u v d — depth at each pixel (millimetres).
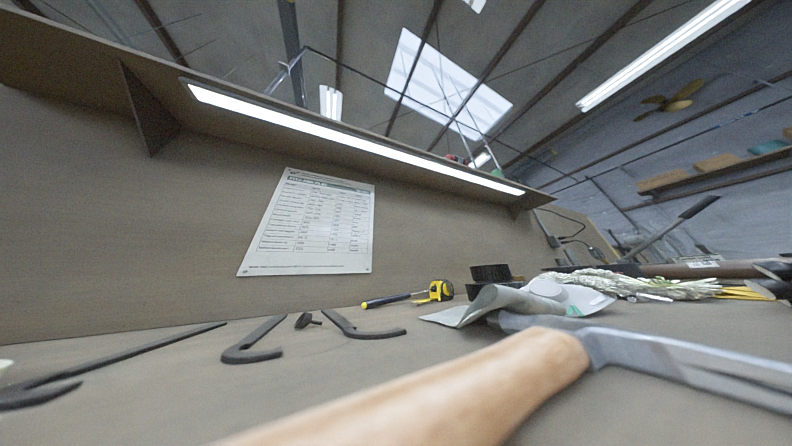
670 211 2340
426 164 576
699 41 2143
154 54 2402
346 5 2081
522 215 1019
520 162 4422
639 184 2436
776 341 112
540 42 2303
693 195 2206
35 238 249
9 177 267
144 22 2124
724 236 1988
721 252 1993
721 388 68
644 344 86
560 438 54
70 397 90
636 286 286
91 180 305
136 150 356
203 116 394
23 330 212
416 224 599
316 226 436
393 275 463
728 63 2125
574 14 2060
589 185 3154
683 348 76
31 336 212
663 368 81
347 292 392
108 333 236
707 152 2164
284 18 1533
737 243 1918
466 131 3705
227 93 341
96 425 70
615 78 1999
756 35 1995
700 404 65
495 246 737
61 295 235
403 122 3515
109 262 267
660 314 189
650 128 2612
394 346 137
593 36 2226
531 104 2950
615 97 2787
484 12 2080
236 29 2290
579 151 3370
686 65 2399
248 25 2272
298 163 515
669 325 152
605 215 2915
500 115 3334
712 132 2150
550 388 67
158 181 346
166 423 69
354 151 523
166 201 335
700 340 119
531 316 138
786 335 120
